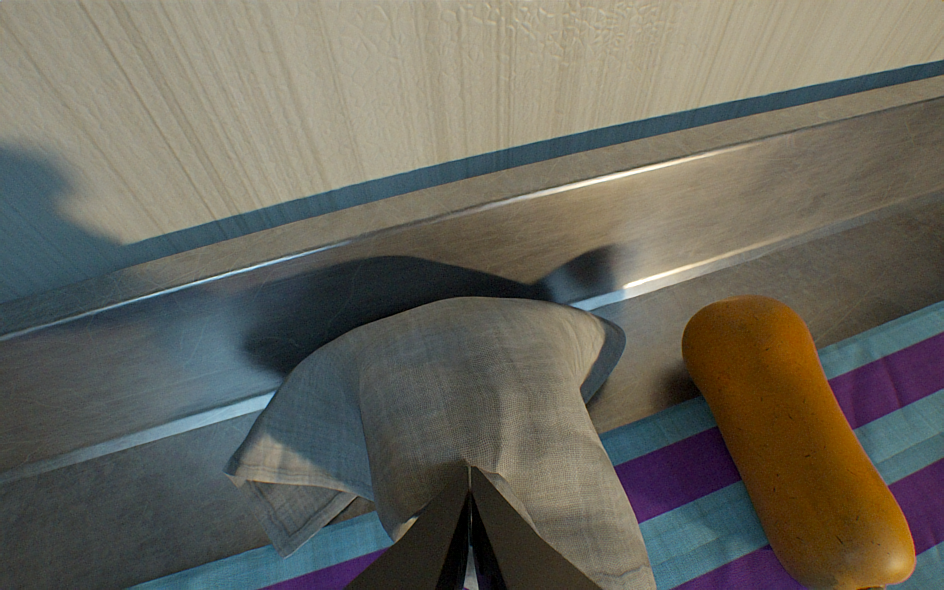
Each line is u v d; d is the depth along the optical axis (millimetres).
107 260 192
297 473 204
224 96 158
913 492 186
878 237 294
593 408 229
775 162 223
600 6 175
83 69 136
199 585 183
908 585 164
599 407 229
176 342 189
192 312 179
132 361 189
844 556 141
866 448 201
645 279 275
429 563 72
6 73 130
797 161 229
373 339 160
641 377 238
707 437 211
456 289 223
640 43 193
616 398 231
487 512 90
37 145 148
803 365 176
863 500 145
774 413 171
